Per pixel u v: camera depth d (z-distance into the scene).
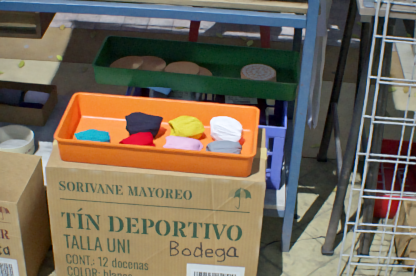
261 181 1.749
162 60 2.282
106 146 1.739
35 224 2.003
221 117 1.852
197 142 1.779
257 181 1.750
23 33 1.923
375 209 2.298
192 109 1.895
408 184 2.458
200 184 1.762
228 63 2.310
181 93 2.255
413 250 2.078
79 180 1.778
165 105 1.897
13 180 2.057
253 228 1.822
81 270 1.933
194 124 1.839
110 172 1.759
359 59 2.331
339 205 2.082
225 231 1.832
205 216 1.811
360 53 2.317
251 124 1.899
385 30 1.725
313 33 1.812
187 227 1.833
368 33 2.275
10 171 2.041
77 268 1.930
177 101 1.890
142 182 1.769
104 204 1.811
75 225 1.852
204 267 1.899
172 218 1.821
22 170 2.034
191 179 1.756
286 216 2.112
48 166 1.764
